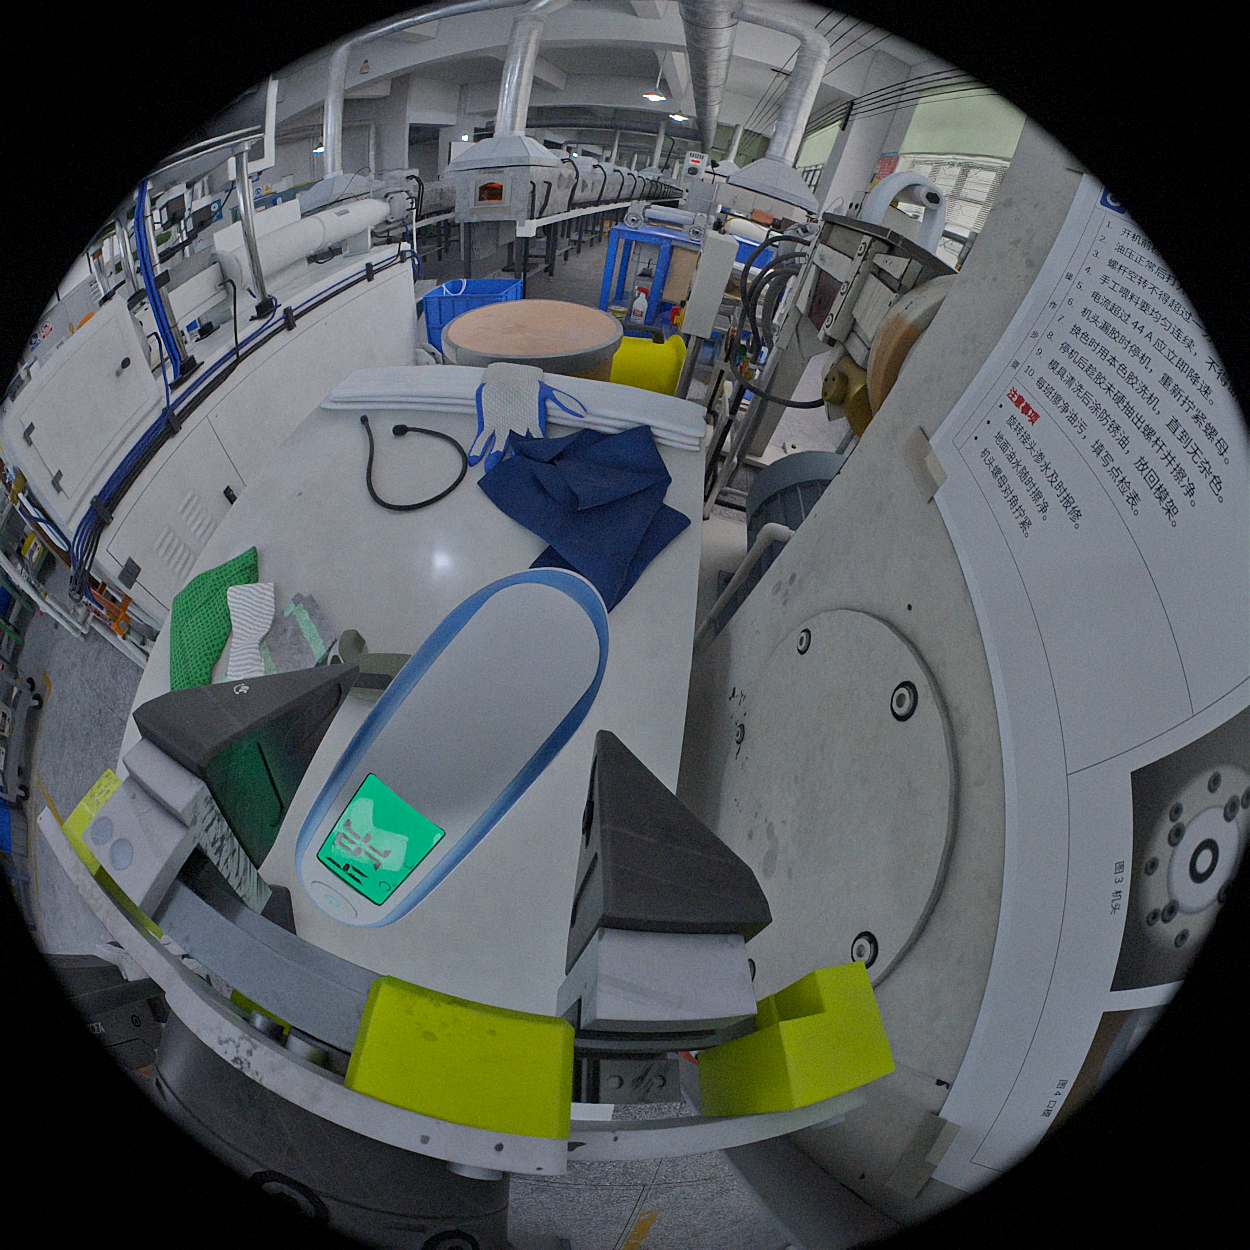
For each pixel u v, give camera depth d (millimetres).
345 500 395
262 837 55
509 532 402
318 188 977
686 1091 111
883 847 130
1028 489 87
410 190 1642
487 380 466
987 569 110
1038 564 84
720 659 446
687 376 1068
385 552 371
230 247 383
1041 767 71
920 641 148
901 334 283
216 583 302
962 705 116
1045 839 60
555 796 298
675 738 333
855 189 1850
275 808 61
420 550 378
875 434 198
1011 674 93
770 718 276
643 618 379
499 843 274
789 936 166
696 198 1470
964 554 124
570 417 480
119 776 186
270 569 340
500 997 216
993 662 103
